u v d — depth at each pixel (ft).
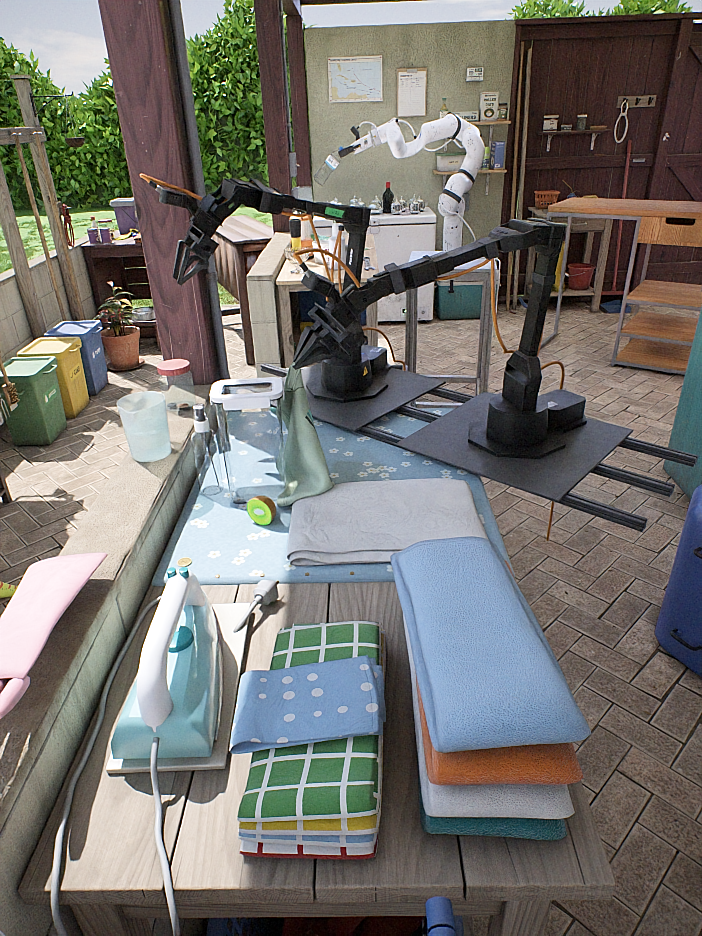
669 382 13.130
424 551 2.929
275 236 11.770
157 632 2.385
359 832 2.038
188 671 2.510
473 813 2.037
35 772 2.254
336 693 2.483
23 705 2.386
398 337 16.324
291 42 15.744
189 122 4.474
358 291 3.699
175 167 4.476
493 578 2.694
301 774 2.194
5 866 2.056
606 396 12.563
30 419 11.156
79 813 2.309
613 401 12.377
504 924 2.353
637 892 4.621
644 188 17.632
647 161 17.189
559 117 16.807
